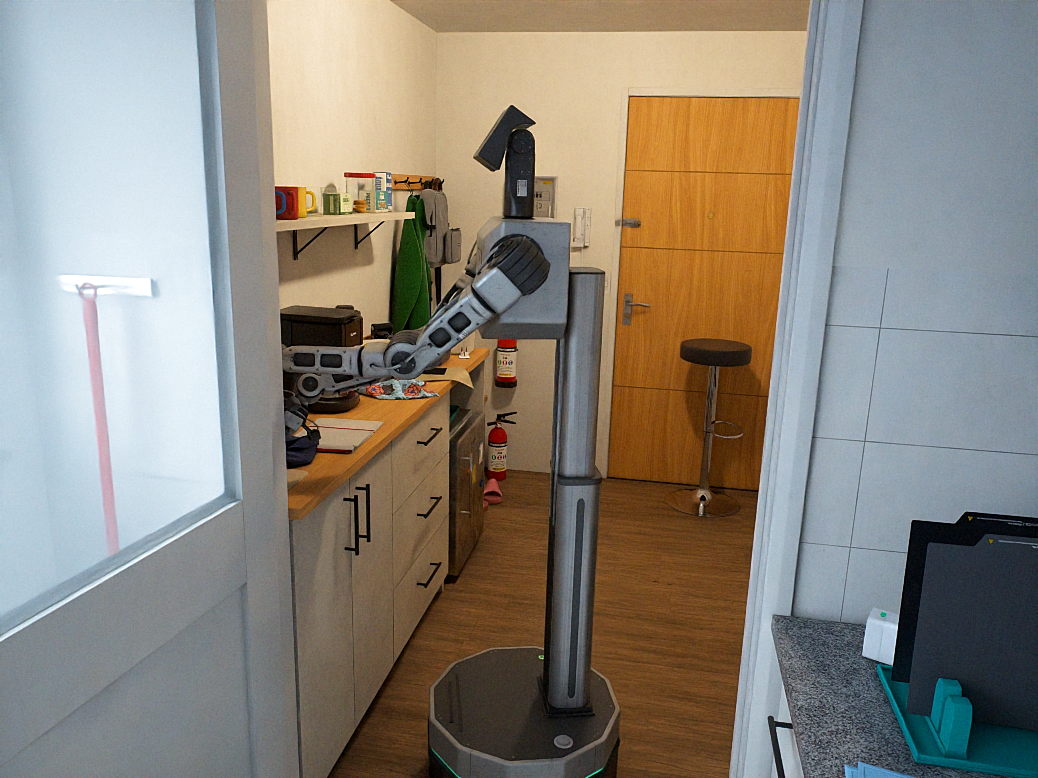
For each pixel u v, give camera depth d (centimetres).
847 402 138.7
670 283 431.2
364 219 284.5
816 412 140.0
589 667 211.0
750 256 420.5
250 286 148.3
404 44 376.5
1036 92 123.1
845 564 145.2
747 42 397.9
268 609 164.4
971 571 109.9
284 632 179.0
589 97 417.3
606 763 207.3
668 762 233.2
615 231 429.1
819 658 130.7
